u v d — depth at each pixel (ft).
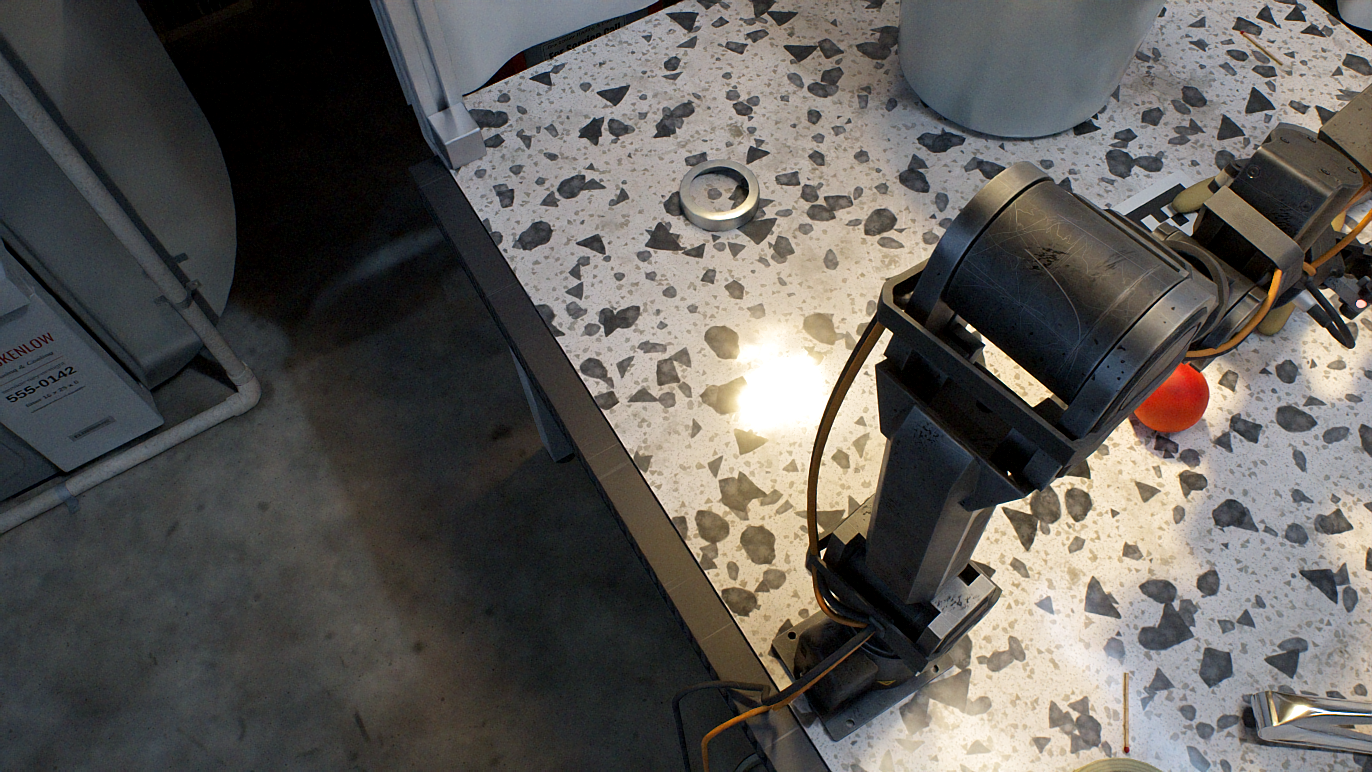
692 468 2.618
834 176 3.064
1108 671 2.330
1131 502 2.527
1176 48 3.271
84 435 4.998
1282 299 2.214
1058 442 1.195
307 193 6.117
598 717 4.571
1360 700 2.274
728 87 3.257
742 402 2.705
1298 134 2.021
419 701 4.634
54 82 3.811
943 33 2.859
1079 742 2.257
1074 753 2.246
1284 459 2.566
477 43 3.177
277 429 5.344
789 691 2.005
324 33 6.788
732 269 2.913
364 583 4.916
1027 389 2.691
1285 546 2.455
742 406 2.699
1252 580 2.418
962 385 1.269
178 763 4.536
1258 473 2.550
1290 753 2.226
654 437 2.665
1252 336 2.743
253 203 6.096
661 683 4.634
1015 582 2.440
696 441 2.654
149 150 4.250
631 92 3.262
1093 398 1.151
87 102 3.942
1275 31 3.294
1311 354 2.709
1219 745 2.241
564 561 4.933
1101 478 2.561
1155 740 2.252
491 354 5.517
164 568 4.991
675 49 3.349
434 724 4.582
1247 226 1.927
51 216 4.233
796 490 2.577
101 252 4.497
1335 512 2.492
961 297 1.239
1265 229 1.916
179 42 6.807
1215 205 1.956
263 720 4.616
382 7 2.772
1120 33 2.719
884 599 1.946
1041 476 1.259
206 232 4.734
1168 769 2.222
